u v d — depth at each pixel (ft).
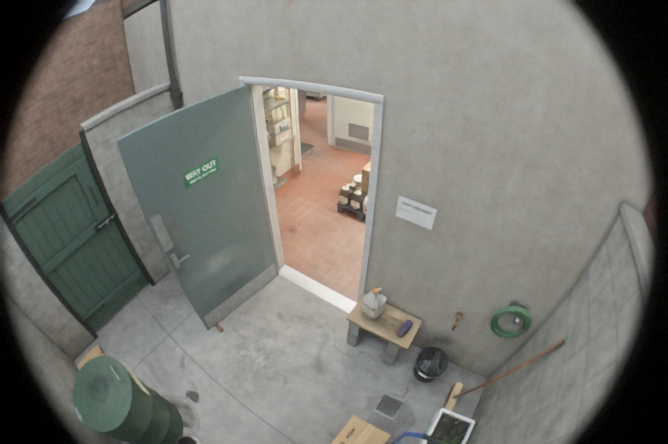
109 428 3.665
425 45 3.801
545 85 3.006
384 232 6.577
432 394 7.126
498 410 4.931
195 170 6.253
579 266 3.969
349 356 8.272
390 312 7.714
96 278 7.733
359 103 15.463
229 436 6.219
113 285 8.458
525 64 3.034
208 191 6.812
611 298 2.594
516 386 4.774
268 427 6.538
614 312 2.372
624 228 2.734
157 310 9.289
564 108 2.983
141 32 7.568
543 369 3.936
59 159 5.505
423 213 5.652
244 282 9.335
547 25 2.449
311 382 7.643
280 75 5.711
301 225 12.730
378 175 5.812
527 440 2.897
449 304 6.594
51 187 5.456
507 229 4.690
